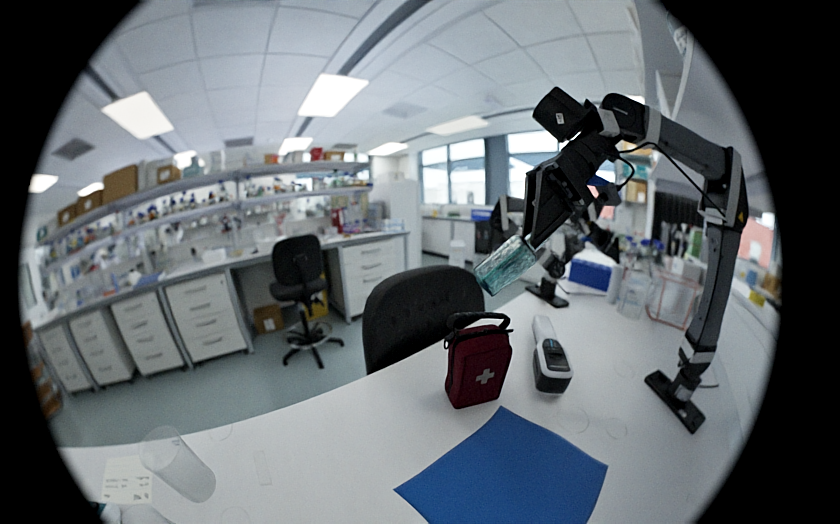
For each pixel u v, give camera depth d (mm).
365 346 442
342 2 667
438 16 853
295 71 1429
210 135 2198
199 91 1109
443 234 4753
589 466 169
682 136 94
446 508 173
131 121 799
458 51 1294
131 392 913
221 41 647
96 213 769
